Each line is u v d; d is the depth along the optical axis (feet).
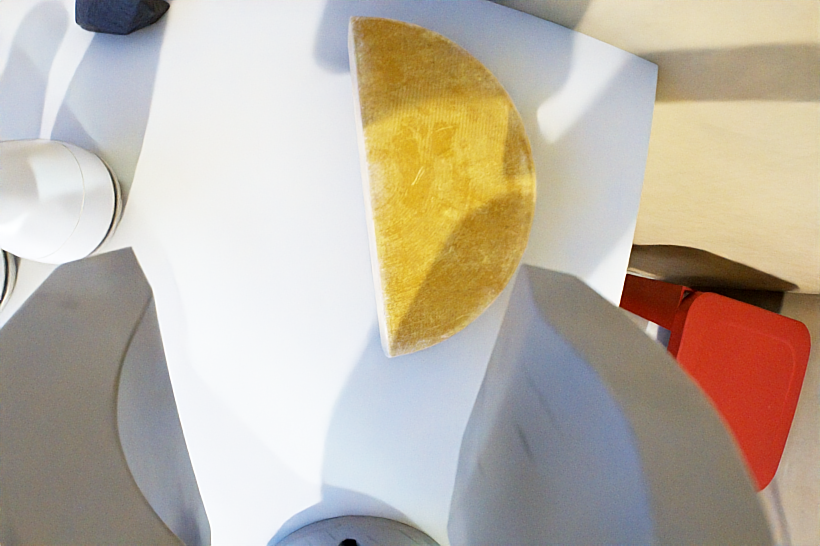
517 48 0.730
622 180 0.753
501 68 0.729
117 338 0.187
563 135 0.741
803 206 1.123
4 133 0.658
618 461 0.179
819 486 1.861
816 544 1.743
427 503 0.741
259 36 0.694
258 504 0.718
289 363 0.716
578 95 0.742
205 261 0.700
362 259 0.720
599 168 0.748
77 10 0.612
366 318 0.723
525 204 0.649
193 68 0.687
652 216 1.814
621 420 0.183
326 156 0.710
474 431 0.376
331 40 0.704
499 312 0.741
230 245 0.702
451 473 0.743
